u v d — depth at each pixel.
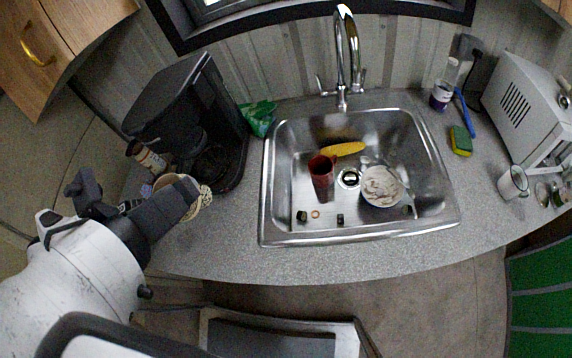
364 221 0.609
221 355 0.835
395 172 0.594
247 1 0.456
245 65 0.574
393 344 0.869
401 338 0.875
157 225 0.151
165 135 0.332
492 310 0.712
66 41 0.138
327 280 0.402
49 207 0.345
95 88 0.515
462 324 0.769
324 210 0.656
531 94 0.235
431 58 0.495
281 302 1.171
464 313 0.804
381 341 0.903
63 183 0.425
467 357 0.607
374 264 0.395
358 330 0.747
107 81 0.510
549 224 0.566
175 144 0.361
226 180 0.541
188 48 0.486
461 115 0.518
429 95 0.586
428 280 1.012
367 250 0.414
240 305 1.203
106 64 0.442
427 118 0.541
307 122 0.656
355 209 0.634
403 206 0.584
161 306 0.751
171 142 0.352
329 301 1.116
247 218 0.514
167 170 0.667
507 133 0.390
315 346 0.801
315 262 0.427
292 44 0.531
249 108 0.692
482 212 0.368
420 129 0.525
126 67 0.504
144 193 0.634
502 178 0.357
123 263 0.095
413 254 0.382
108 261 0.083
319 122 0.655
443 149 0.480
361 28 0.449
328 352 0.770
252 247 0.474
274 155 0.591
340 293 1.126
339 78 0.539
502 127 0.412
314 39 0.496
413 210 0.584
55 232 0.057
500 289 0.759
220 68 0.575
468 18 0.308
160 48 0.463
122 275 0.089
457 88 0.535
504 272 0.804
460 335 0.731
